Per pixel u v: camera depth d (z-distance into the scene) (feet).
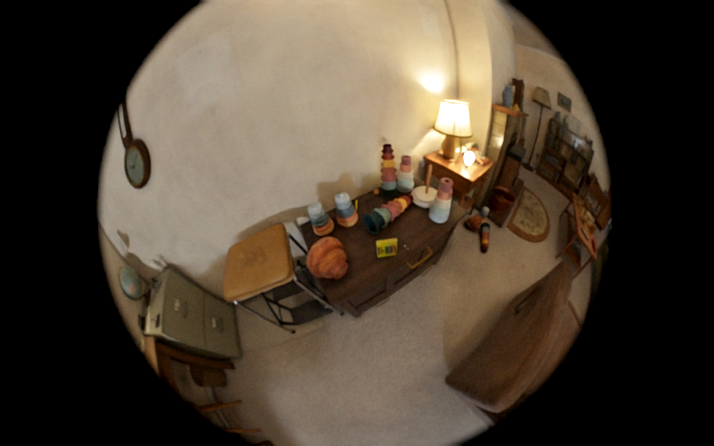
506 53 1.279
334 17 0.995
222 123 1.303
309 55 1.315
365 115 2.232
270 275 1.524
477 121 2.728
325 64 1.487
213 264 2.232
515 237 3.034
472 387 0.571
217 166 1.554
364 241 2.042
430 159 3.163
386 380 1.639
